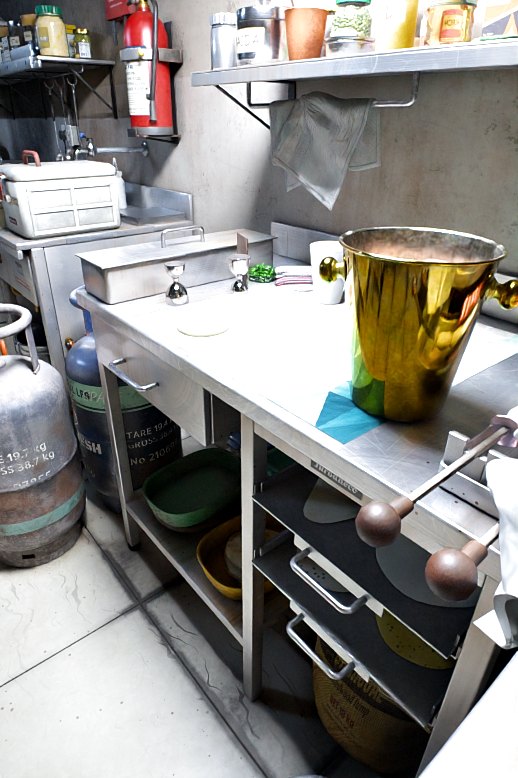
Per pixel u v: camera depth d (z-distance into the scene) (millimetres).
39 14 1723
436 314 552
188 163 1697
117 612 1317
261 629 1010
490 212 965
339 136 964
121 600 1351
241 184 1516
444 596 349
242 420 772
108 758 1007
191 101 1583
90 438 1476
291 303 1064
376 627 762
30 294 1588
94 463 1530
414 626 599
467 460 479
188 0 1450
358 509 775
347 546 713
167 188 1848
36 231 1457
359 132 939
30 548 1384
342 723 961
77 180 1482
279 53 956
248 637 1010
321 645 1022
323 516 761
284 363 803
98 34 1904
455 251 663
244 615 992
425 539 549
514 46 592
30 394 1230
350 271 591
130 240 1650
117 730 1056
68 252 1532
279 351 843
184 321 937
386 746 908
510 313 977
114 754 1014
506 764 215
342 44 804
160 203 1888
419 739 923
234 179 1535
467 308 558
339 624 766
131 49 1476
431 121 1001
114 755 1012
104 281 1026
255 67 931
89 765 994
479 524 486
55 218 1482
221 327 912
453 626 599
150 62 1502
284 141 1065
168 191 1819
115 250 1126
